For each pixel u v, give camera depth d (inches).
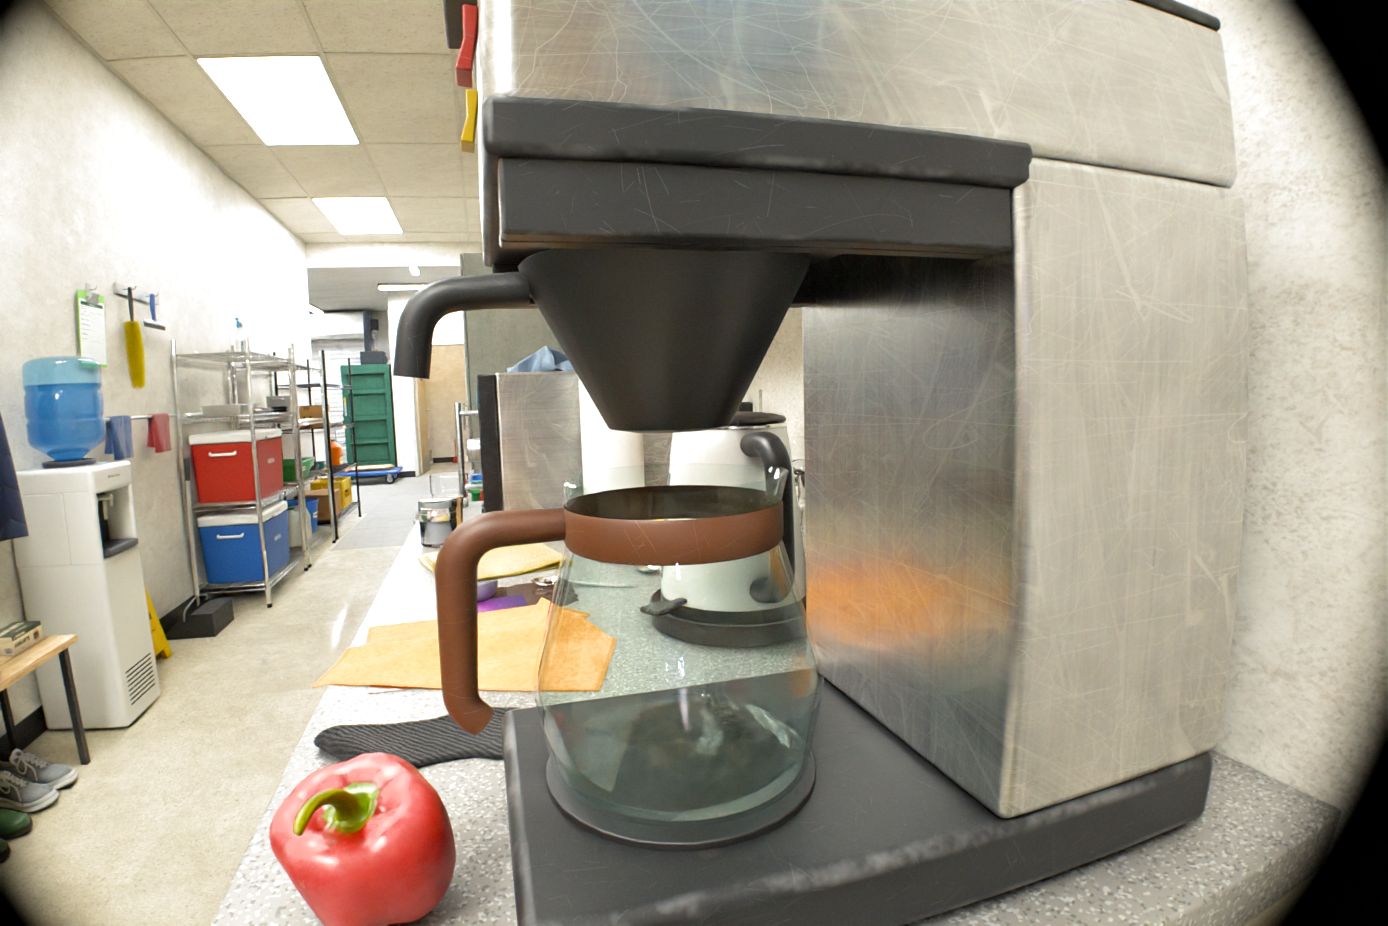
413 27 111.45
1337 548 12.97
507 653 25.26
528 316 152.18
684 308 10.80
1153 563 11.48
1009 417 10.78
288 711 97.15
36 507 83.75
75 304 103.16
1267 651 14.64
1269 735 14.44
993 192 10.23
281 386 225.11
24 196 87.48
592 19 8.43
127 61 108.78
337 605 150.36
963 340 11.75
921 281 12.79
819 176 9.51
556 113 8.43
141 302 127.23
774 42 9.03
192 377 152.09
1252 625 15.05
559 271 11.04
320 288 369.27
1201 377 11.44
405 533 231.71
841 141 9.39
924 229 9.98
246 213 192.37
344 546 213.15
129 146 120.45
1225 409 11.67
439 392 486.55
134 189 123.39
